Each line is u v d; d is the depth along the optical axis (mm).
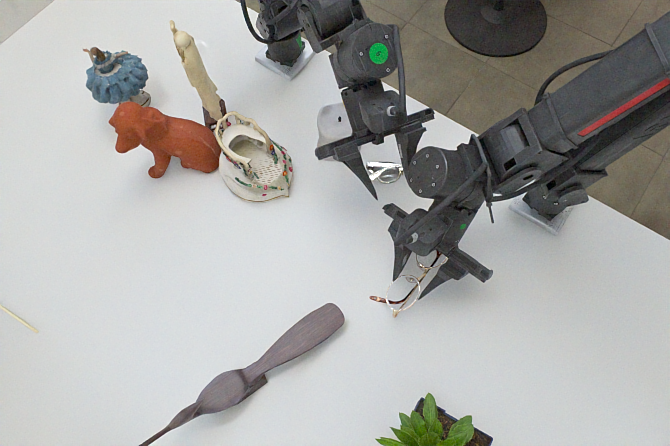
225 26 953
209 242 781
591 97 513
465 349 709
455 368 699
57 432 678
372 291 745
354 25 604
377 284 749
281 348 681
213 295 748
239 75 907
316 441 667
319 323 695
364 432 670
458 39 1849
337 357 709
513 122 579
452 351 709
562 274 749
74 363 713
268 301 743
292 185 817
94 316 739
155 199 813
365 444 664
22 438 676
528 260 759
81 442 673
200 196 813
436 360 704
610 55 501
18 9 942
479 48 1828
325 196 808
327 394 690
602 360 699
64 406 691
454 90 1775
